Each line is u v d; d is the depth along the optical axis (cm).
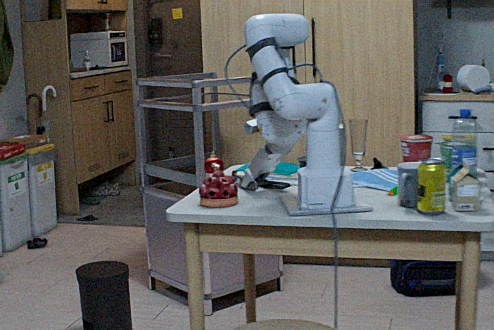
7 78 421.5
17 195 394.6
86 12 520.7
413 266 300.9
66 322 289.5
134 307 304.9
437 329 268.8
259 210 170.9
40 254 384.0
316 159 169.0
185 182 292.0
